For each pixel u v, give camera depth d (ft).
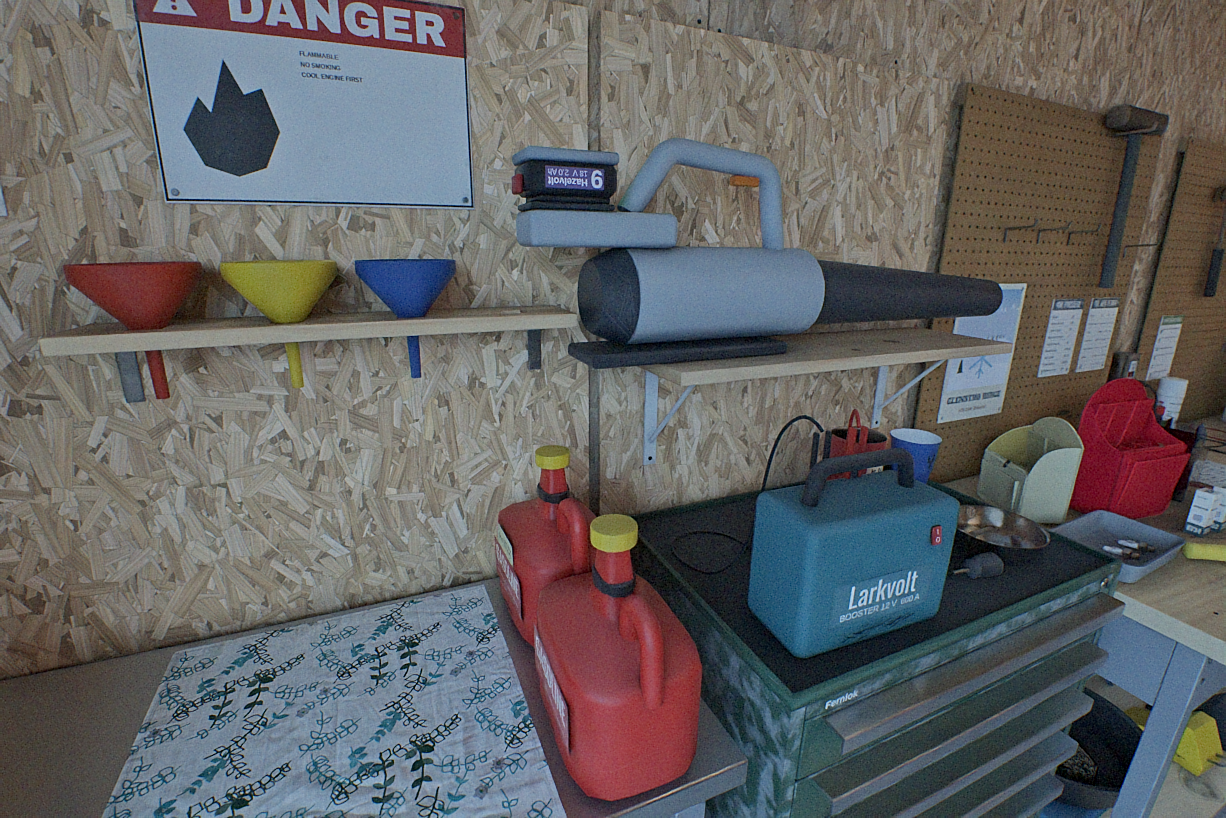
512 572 2.460
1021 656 2.338
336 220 2.314
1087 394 5.027
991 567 2.673
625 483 3.245
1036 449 3.955
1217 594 2.939
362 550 2.719
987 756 2.529
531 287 2.725
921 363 4.080
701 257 2.489
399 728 2.021
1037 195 4.024
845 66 3.122
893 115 3.349
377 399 2.567
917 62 3.365
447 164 2.422
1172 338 5.436
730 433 3.466
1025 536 3.023
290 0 2.049
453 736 1.993
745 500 3.561
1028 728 2.678
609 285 2.318
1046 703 2.829
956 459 4.435
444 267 2.189
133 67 1.922
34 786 1.735
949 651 2.290
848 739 1.942
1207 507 3.500
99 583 2.290
